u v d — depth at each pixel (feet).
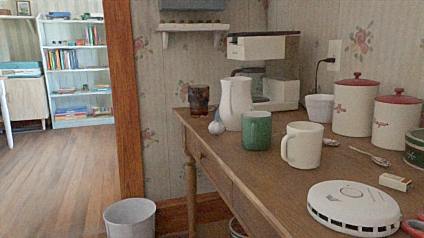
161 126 5.371
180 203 5.698
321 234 1.567
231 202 2.760
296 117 3.882
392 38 3.123
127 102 5.064
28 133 12.754
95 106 14.436
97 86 13.750
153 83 5.184
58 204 7.056
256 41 3.849
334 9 3.861
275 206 1.828
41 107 12.641
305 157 2.291
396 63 3.100
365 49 3.446
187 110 4.441
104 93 13.584
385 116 2.679
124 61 4.924
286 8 4.883
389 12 3.137
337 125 3.153
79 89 14.104
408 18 2.956
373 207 1.574
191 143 4.164
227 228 4.807
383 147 2.731
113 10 4.737
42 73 13.268
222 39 5.359
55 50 13.538
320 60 3.860
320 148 2.312
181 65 5.253
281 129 3.381
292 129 2.297
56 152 10.420
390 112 2.645
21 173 8.832
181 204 5.696
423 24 2.829
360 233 1.528
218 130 3.184
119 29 4.812
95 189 7.693
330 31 3.956
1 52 13.183
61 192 7.612
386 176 2.069
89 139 11.718
